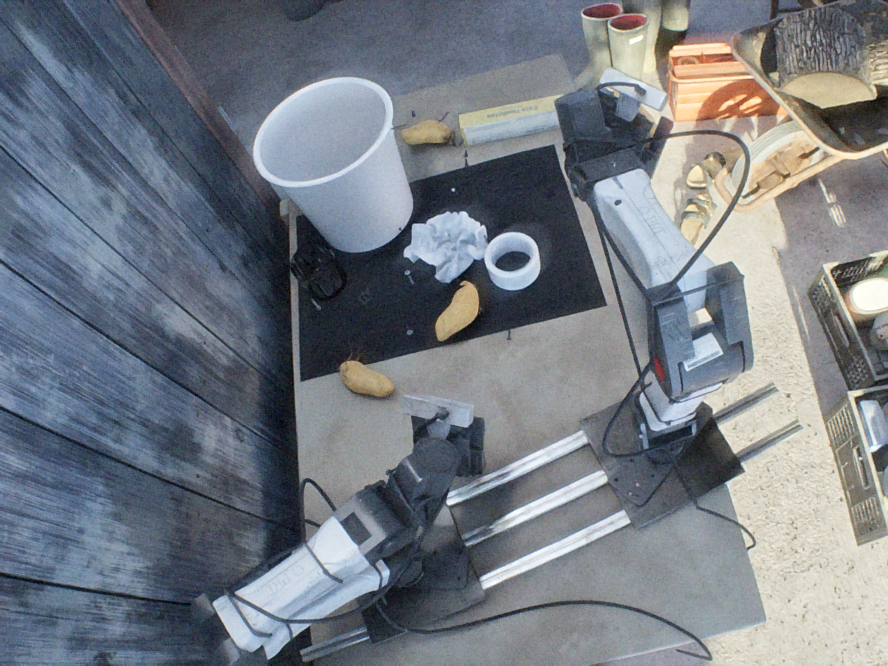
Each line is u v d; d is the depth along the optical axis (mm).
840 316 1731
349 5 3194
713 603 840
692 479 902
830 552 1539
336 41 3058
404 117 1427
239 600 657
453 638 907
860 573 1492
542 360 1075
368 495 731
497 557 947
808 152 1874
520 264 1169
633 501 901
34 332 637
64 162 742
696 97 2183
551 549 914
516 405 1051
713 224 2075
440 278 1179
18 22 670
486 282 1170
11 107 646
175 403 902
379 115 1170
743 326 556
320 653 920
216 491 954
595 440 965
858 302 1622
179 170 1073
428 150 1360
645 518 895
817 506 1603
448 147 1350
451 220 1247
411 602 920
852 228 1939
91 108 824
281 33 3229
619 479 920
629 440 952
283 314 1435
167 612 745
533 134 1310
